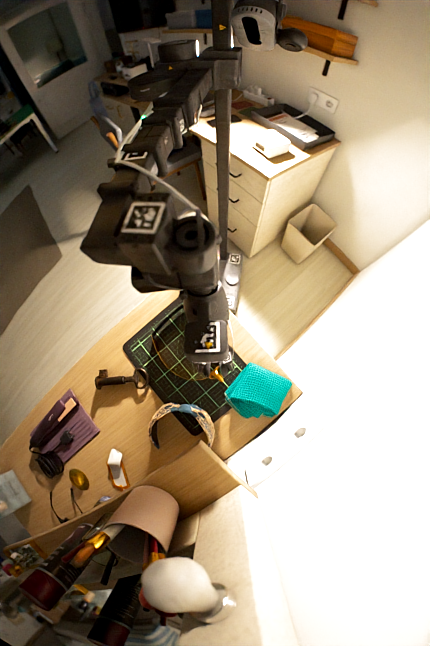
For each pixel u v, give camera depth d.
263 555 0.122
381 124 0.518
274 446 0.365
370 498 0.127
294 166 0.711
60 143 1.851
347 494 0.154
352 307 0.799
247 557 0.114
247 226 1.100
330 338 0.722
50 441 0.472
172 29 0.469
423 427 0.143
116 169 0.190
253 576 0.088
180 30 0.454
